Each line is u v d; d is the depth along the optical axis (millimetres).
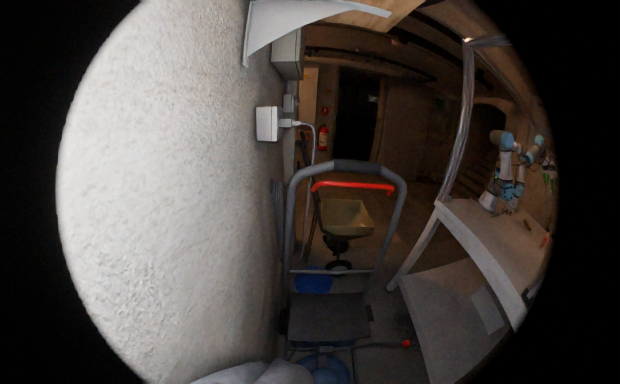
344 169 349
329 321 473
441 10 304
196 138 145
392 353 518
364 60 1787
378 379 383
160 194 100
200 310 140
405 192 377
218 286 195
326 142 2715
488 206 477
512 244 258
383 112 2535
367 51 1728
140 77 54
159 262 94
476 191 2226
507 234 316
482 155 2482
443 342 359
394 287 897
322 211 1011
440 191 575
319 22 1158
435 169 3029
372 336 649
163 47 59
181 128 117
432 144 2753
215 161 195
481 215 465
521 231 299
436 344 367
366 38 1383
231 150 240
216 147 192
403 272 800
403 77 2117
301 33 335
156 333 58
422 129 2386
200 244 168
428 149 2817
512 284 132
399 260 1195
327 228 875
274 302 690
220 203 227
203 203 173
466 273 711
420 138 2473
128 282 54
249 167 348
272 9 158
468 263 786
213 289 182
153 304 72
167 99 90
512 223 373
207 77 137
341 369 442
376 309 819
